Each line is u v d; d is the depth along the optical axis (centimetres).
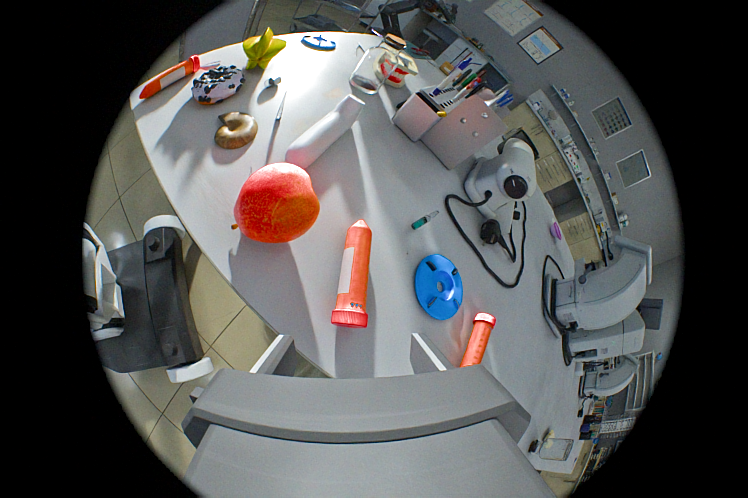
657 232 177.1
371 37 48.3
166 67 60.4
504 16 145.3
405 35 224.0
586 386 64.8
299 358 40.1
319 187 25.0
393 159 33.0
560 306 46.6
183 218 15.8
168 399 45.8
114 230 45.4
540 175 265.0
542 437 39.5
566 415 53.4
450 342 29.0
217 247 17.4
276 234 16.2
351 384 6.0
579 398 67.6
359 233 23.0
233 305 75.9
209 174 18.1
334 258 23.7
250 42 18.6
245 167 20.6
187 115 16.9
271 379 5.7
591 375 66.2
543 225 67.4
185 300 56.1
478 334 29.2
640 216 199.6
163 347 41.3
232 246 18.3
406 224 30.4
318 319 21.1
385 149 32.7
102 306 16.5
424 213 33.0
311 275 21.9
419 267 28.6
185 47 37.1
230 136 19.2
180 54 38.7
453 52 203.4
